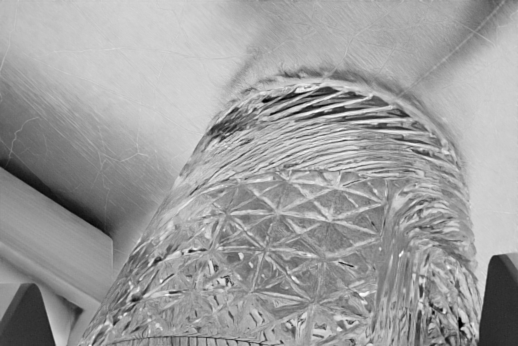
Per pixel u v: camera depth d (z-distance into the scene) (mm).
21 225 171
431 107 149
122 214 193
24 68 169
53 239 175
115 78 164
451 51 139
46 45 163
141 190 185
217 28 149
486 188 158
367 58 145
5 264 165
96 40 159
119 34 156
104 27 156
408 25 138
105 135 176
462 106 146
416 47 141
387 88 149
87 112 173
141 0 149
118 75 164
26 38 163
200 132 168
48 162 188
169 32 153
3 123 183
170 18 150
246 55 152
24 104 177
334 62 148
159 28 153
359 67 147
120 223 196
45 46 163
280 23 145
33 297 99
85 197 193
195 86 160
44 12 157
